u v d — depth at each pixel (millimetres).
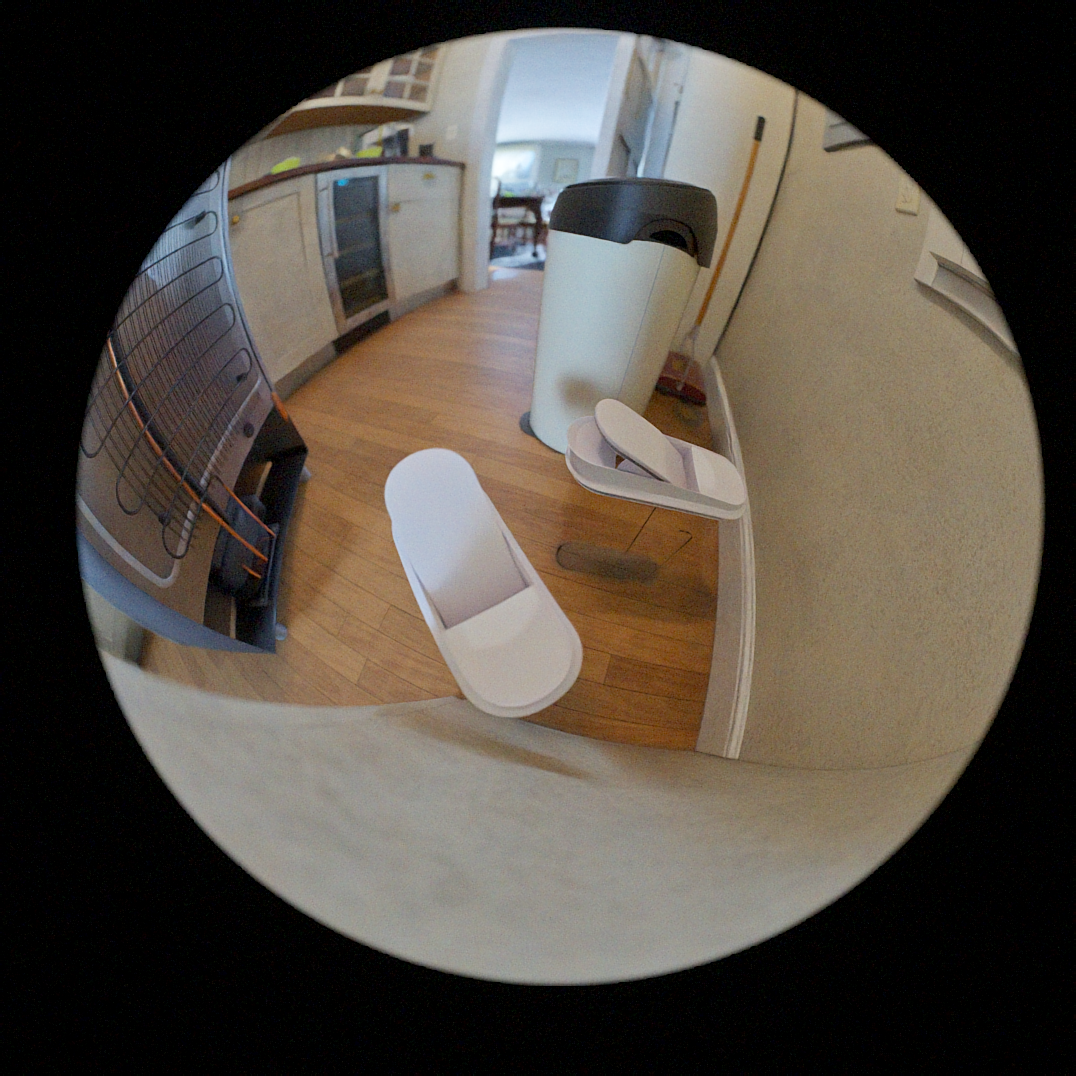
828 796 66
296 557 475
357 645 411
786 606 350
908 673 103
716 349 1022
